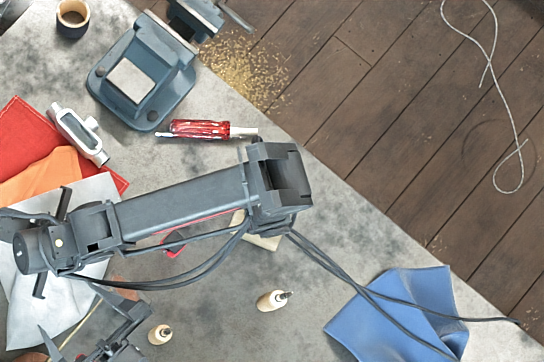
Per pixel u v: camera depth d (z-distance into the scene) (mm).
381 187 2599
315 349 1626
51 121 1658
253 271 1639
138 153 1657
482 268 2581
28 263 1311
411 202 2597
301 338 1627
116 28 1685
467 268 2580
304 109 2619
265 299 1557
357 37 2652
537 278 2588
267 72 2628
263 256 1643
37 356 1531
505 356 1638
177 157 1659
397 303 1615
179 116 1669
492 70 2650
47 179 1626
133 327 1348
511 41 2670
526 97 2650
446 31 2665
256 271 1639
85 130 1655
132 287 1391
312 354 1624
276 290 1530
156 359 1612
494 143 2628
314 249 1642
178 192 1236
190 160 1659
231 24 2642
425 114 2631
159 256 1635
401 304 1610
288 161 1245
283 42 2641
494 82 2654
